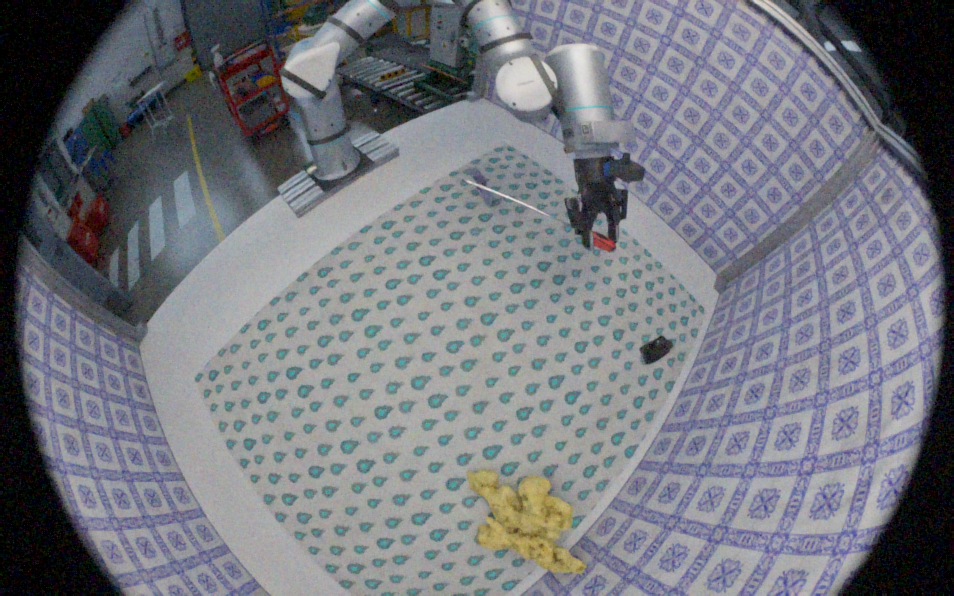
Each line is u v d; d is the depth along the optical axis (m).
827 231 0.328
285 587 0.341
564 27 0.628
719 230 0.751
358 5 0.324
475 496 0.522
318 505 0.464
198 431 0.461
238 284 0.638
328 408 0.558
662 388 0.660
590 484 0.550
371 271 0.700
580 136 0.390
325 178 0.747
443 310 0.681
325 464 0.507
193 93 2.596
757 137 0.455
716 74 0.426
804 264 0.399
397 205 0.791
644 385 0.659
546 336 0.684
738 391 0.434
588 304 0.732
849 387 0.148
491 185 0.862
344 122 0.650
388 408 0.578
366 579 0.403
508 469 0.553
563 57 0.335
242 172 1.715
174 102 2.550
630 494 0.501
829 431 0.152
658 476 0.473
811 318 0.311
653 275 0.803
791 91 0.268
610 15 0.500
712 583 0.154
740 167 0.560
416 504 0.501
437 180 0.847
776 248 0.570
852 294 0.201
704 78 0.464
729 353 0.556
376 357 0.618
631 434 0.605
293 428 0.525
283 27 2.184
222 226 1.497
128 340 0.439
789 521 0.126
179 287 0.600
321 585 0.371
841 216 0.273
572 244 0.805
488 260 0.749
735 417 0.391
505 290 0.720
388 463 0.530
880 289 0.121
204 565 0.222
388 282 0.693
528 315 0.700
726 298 0.749
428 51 2.299
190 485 0.389
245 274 0.652
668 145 0.711
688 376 0.678
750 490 0.235
